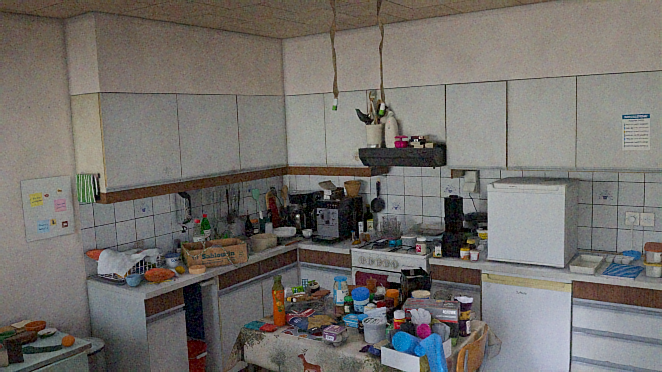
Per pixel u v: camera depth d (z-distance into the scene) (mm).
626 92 3218
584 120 3366
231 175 4178
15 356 2606
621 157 3275
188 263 3675
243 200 4728
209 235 4285
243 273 3908
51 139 3308
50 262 3327
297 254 4421
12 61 3097
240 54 4179
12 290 3139
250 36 4256
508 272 3458
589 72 3318
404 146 3906
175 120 3690
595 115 3328
